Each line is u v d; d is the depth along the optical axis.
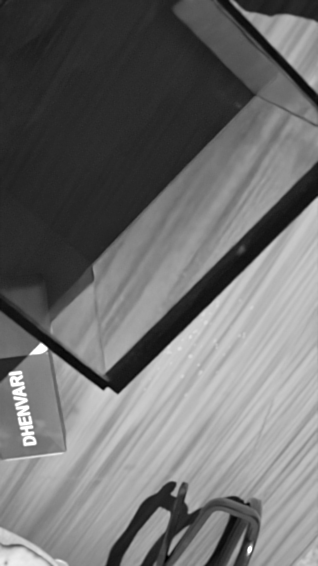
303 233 0.234
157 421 0.254
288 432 0.263
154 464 0.260
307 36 0.211
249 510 0.236
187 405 0.253
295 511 0.278
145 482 0.263
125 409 0.250
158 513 0.269
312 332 0.248
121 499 0.265
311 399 0.259
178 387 0.250
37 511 0.262
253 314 0.243
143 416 0.252
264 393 0.255
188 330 0.242
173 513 0.253
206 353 0.246
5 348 0.223
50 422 0.235
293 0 0.206
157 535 0.274
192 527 0.240
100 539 0.271
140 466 0.260
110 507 0.265
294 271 0.239
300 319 0.246
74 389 0.245
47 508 0.262
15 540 0.237
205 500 0.270
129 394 0.248
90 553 0.273
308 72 0.215
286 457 0.267
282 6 0.206
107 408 0.249
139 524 0.270
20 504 0.260
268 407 0.258
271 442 0.264
